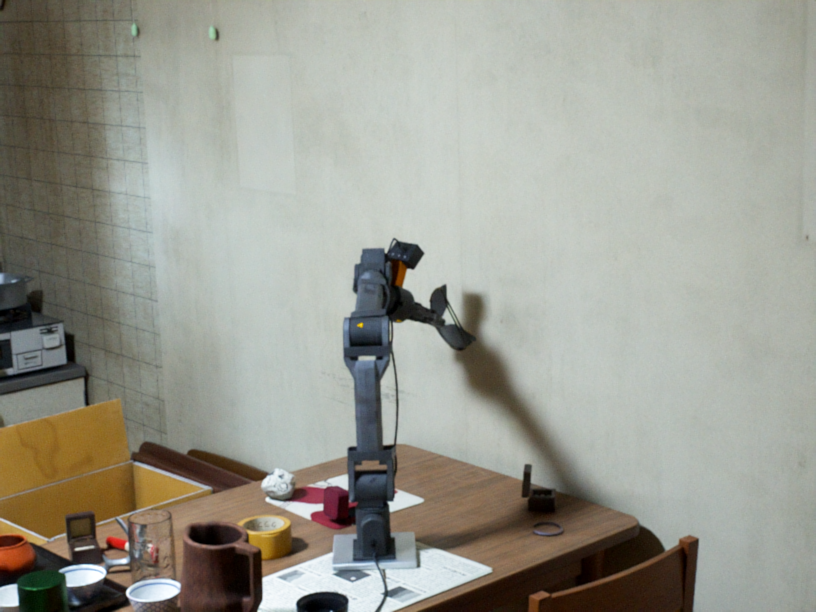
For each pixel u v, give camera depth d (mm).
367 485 2717
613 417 2973
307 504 3055
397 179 3366
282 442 3896
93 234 4498
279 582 2656
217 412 4119
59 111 4537
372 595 2585
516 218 3093
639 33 2765
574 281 2995
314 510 3019
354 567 2696
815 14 2473
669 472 2883
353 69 3423
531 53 2984
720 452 2778
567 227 2985
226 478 3962
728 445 2761
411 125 3299
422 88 3252
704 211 2716
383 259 3028
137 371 4427
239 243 3900
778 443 2673
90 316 4598
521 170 3059
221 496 3131
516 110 3042
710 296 2737
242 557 2397
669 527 2906
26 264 4880
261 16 3663
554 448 3117
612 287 2919
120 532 2940
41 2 4513
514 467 3222
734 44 2606
